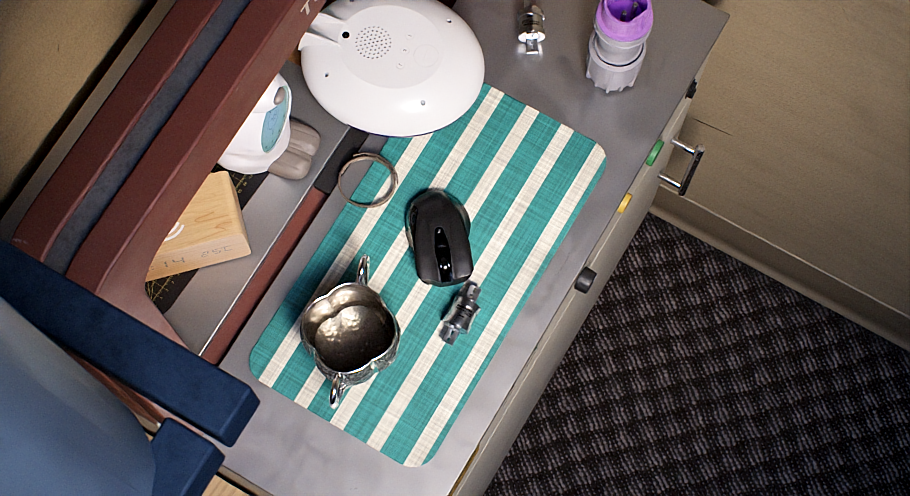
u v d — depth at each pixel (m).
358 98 1.473
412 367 1.466
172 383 0.579
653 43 1.576
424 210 1.484
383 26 1.489
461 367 1.466
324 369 1.399
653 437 2.207
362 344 1.462
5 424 0.387
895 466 2.190
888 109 1.665
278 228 1.514
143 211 1.001
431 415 1.451
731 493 2.180
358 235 1.509
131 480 0.530
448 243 1.499
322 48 1.489
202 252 1.455
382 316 1.466
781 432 2.208
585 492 2.182
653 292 2.277
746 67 1.759
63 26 1.483
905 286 2.072
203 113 1.023
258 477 1.435
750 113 1.860
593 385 2.232
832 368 2.238
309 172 1.533
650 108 1.553
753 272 2.286
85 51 1.556
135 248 1.012
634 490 2.182
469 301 1.457
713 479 2.187
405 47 1.481
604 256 1.812
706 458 2.196
